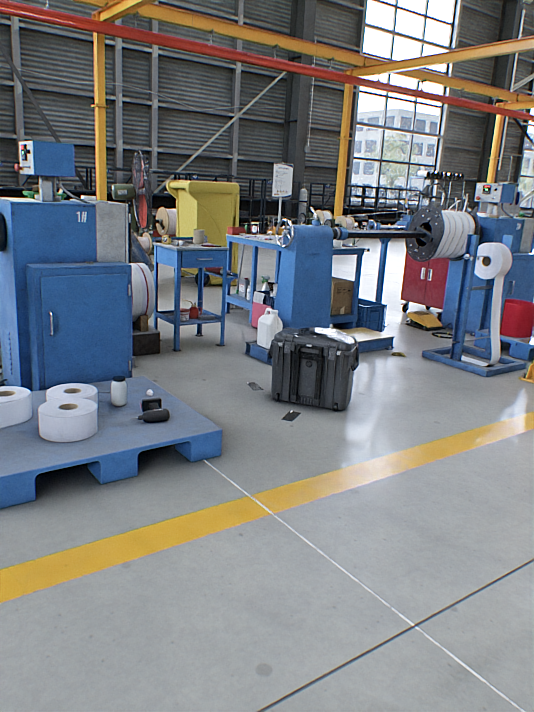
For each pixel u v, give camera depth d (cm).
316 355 349.7
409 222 575.7
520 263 560.0
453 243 532.4
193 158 1506.7
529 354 495.9
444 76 1502.2
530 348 493.7
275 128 1661.0
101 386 332.9
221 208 747.7
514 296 568.0
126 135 1428.1
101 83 1064.3
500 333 524.8
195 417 296.8
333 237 462.6
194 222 751.6
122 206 340.2
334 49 1289.6
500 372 453.5
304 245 441.5
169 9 1064.1
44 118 1250.2
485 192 569.0
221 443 286.8
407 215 577.1
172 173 1367.4
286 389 363.2
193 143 1530.4
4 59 1239.9
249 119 1609.5
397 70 1268.4
